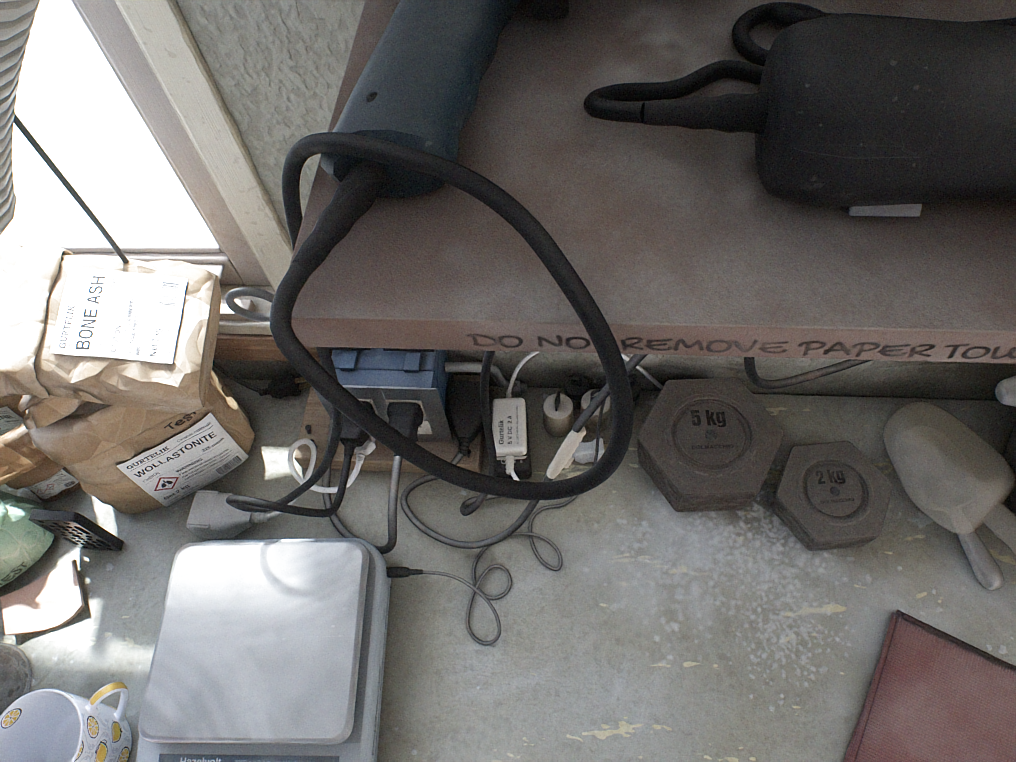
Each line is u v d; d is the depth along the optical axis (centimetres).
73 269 60.0
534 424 79.8
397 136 25.5
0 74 33.5
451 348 27.0
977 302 24.5
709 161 28.4
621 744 63.7
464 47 27.9
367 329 26.4
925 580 68.7
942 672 64.1
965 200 24.7
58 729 66.5
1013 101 21.8
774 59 24.3
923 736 61.7
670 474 69.7
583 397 76.4
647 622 68.7
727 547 71.7
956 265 25.3
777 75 23.8
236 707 60.0
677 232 26.8
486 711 65.8
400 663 68.4
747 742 63.1
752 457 69.9
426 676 67.7
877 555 70.2
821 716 63.7
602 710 65.2
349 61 33.0
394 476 66.8
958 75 21.8
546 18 30.7
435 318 25.6
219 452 74.9
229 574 65.7
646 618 68.9
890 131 22.2
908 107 22.0
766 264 25.8
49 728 65.6
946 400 77.8
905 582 68.8
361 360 70.3
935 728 61.9
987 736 61.3
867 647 66.2
